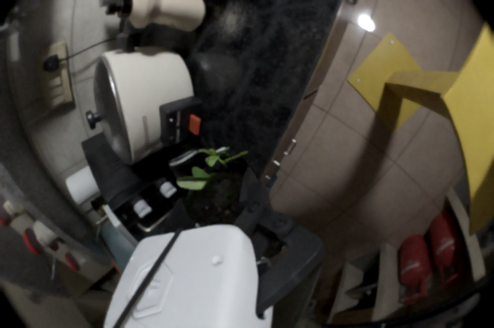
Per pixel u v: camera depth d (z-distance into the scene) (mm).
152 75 206
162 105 229
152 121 227
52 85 177
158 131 251
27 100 117
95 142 378
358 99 758
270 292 50
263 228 89
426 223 657
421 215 686
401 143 681
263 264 89
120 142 211
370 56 586
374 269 1116
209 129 338
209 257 58
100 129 438
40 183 183
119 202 290
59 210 249
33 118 156
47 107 190
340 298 975
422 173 625
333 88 818
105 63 153
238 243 63
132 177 350
